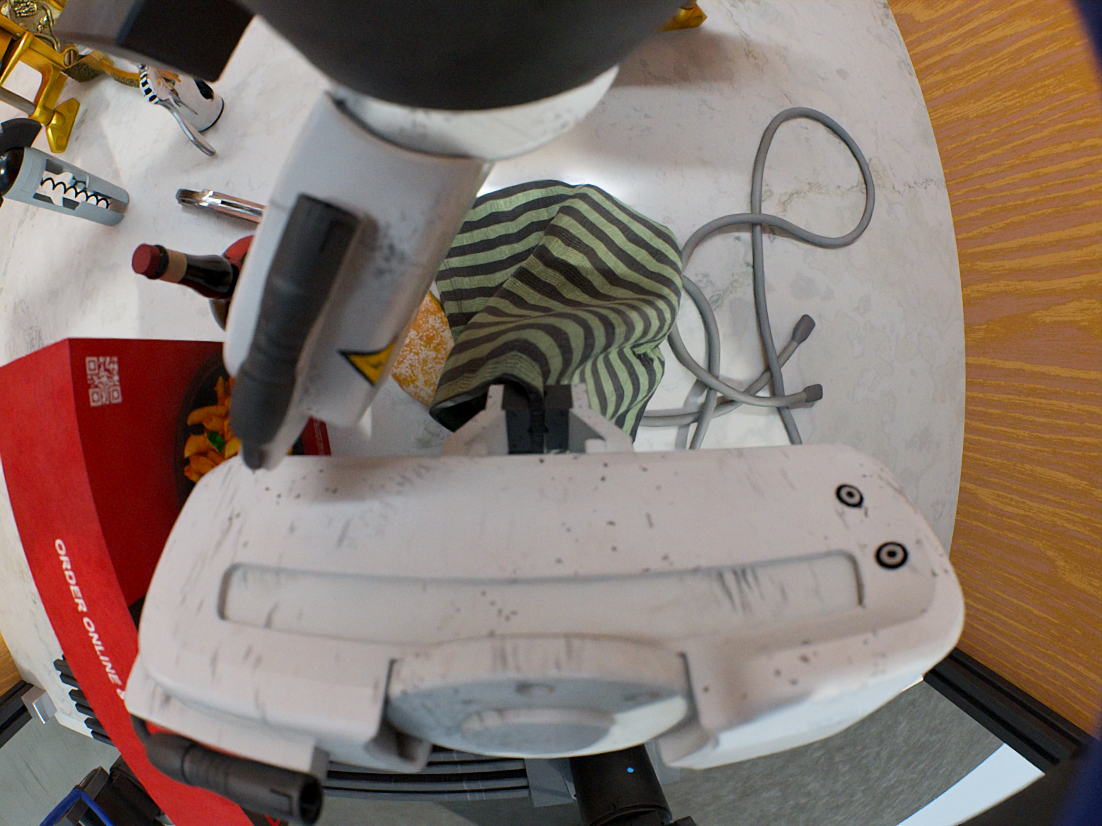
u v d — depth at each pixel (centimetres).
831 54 31.6
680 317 32.3
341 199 7.2
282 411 7.1
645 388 27.0
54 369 8.2
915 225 34.4
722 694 6.5
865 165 32.3
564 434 15.5
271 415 6.9
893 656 6.0
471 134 7.9
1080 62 13.2
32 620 26.3
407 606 8.4
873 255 34.0
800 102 31.7
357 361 8.4
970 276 34.4
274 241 7.2
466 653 6.3
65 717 27.9
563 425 15.2
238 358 8.0
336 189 7.1
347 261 7.6
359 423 30.2
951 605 6.7
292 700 6.3
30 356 8.0
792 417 33.6
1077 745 15.4
